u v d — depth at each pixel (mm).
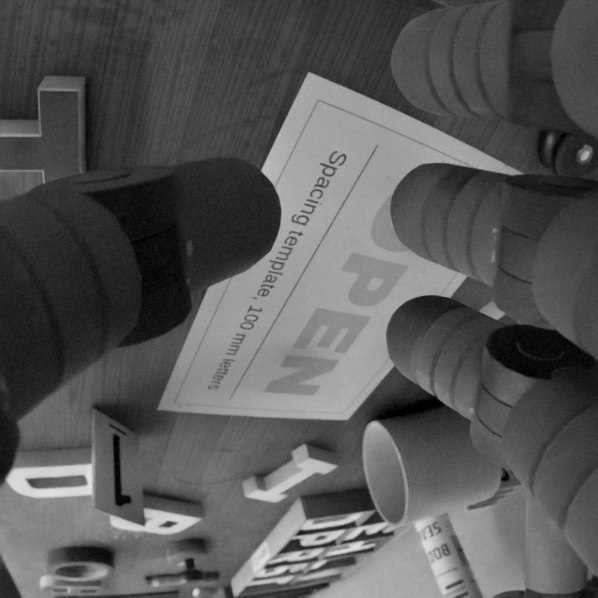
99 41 196
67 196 76
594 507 66
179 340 346
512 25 76
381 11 220
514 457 89
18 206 68
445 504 442
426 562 785
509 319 408
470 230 96
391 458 538
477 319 116
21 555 571
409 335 123
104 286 74
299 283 337
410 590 809
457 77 89
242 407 426
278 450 502
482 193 95
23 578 643
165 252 92
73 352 69
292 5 209
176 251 95
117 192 81
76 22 187
